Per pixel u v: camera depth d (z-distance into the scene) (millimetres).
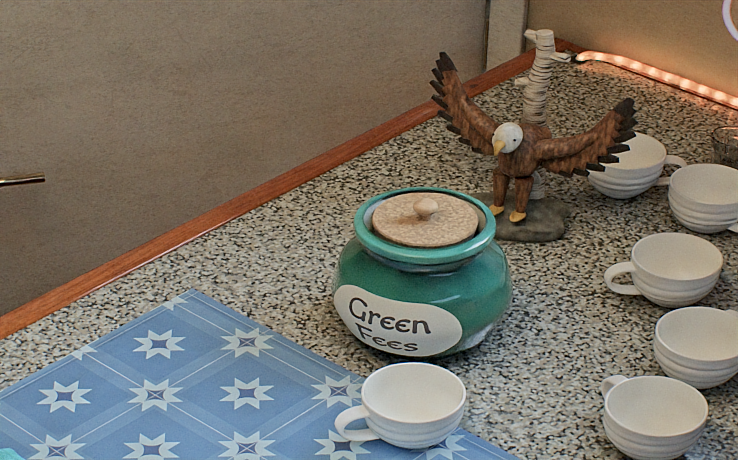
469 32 2293
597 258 1766
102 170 2235
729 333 1592
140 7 2087
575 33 2194
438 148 1962
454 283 1535
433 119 2023
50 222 2262
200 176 2299
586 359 1613
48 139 2172
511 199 1806
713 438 1510
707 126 2017
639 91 2093
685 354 1604
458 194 1595
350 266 1568
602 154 1713
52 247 2292
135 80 2158
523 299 1700
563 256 1768
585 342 1637
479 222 1578
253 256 1762
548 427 1524
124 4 2076
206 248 1774
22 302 2338
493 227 1550
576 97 2076
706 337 1608
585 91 2090
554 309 1685
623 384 1492
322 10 2186
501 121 2020
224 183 2322
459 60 2319
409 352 1571
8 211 2226
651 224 1824
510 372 1595
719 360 1519
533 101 1733
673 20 2070
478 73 2346
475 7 2268
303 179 1892
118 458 1477
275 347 1623
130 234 2324
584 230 1813
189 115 2225
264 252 1769
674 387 1497
